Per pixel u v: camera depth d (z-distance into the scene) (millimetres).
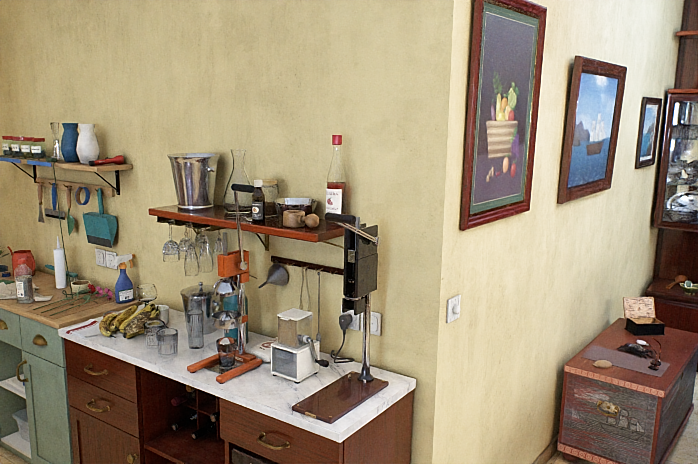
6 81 3383
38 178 3316
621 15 3260
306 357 2111
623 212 3824
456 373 2237
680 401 3303
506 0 2104
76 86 3028
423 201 2042
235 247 2571
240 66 2407
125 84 2815
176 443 2407
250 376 2147
